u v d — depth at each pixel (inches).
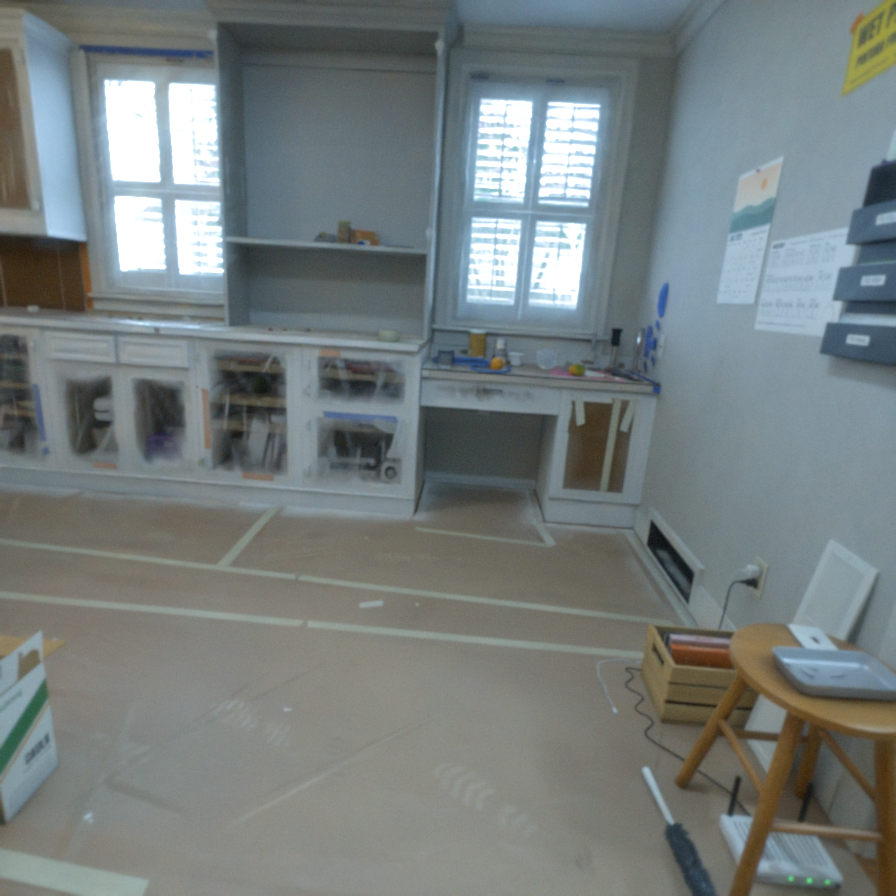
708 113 94.24
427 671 68.17
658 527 101.23
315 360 108.78
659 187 117.71
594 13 104.02
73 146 121.68
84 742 54.61
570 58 113.53
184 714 58.95
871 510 50.04
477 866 45.11
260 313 130.79
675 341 101.70
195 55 116.89
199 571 88.31
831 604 52.97
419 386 109.20
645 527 108.66
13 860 43.24
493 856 46.00
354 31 106.57
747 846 42.23
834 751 47.09
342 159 121.16
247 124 120.41
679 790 53.51
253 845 45.63
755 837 41.81
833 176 59.09
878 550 48.85
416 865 44.88
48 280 131.51
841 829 41.70
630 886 44.32
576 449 112.50
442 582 89.67
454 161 119.87
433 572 92.73
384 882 43.42
